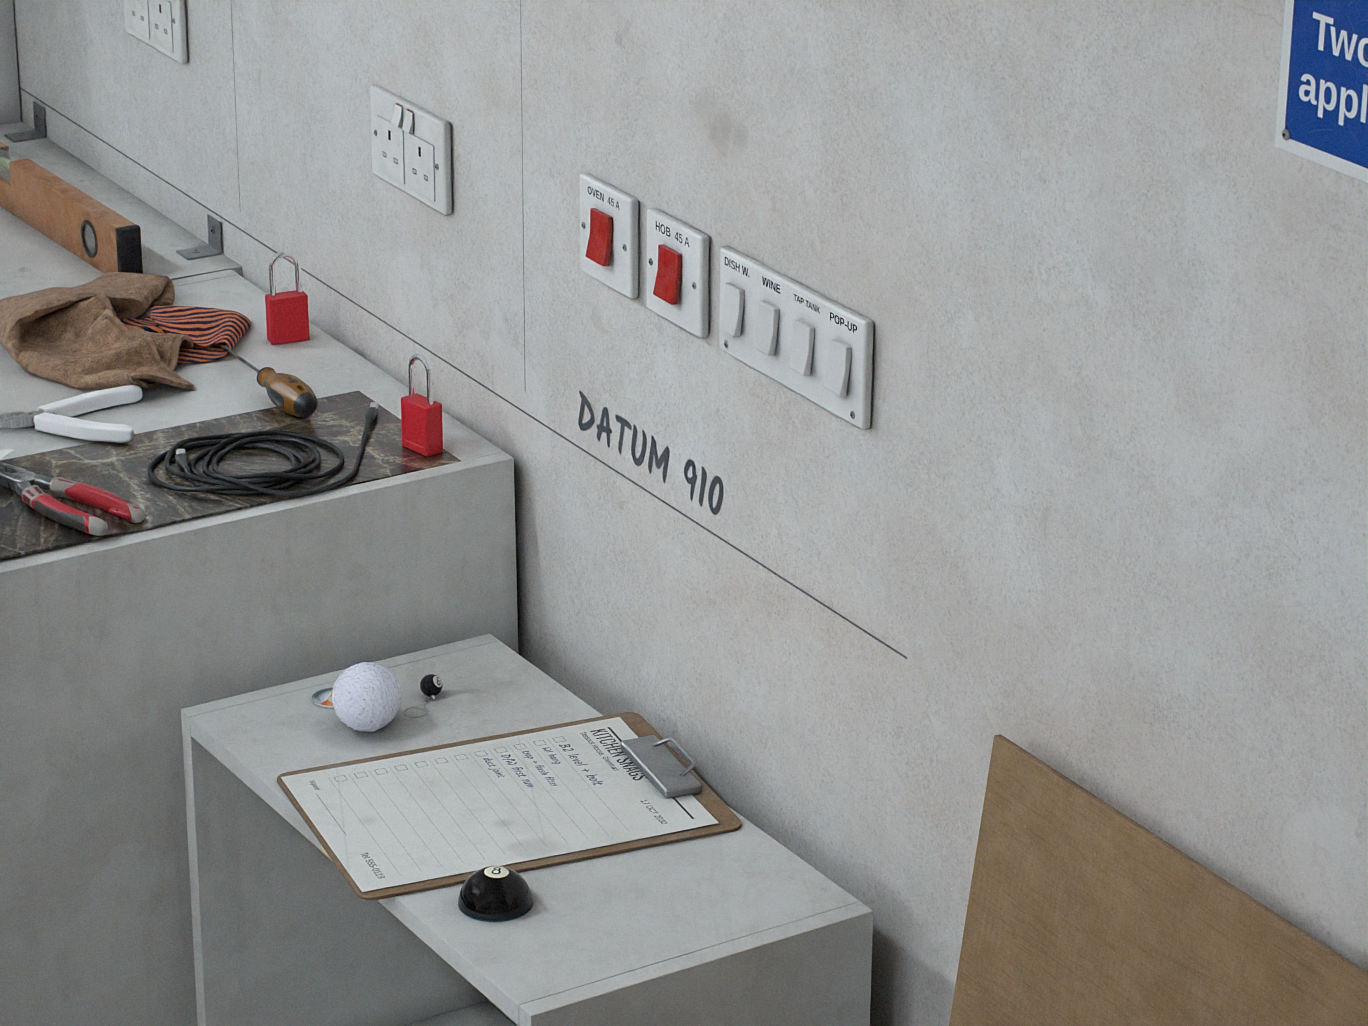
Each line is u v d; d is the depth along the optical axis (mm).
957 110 2528
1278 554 2316
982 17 2480
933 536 2664
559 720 3059
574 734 3025
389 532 3163
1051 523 2529
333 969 3231
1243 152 2266
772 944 2712
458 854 2827
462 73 3174
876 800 2809
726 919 2742
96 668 3055
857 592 2772
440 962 3294
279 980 3203
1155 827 2493
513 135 3114
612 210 2965
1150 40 2325
